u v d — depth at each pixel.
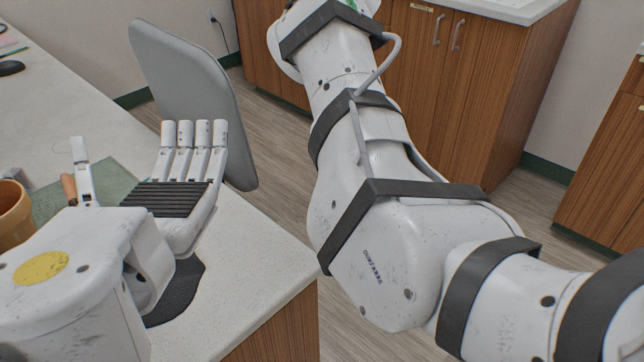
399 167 0.365
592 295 0.205
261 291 0.792
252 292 0.791
